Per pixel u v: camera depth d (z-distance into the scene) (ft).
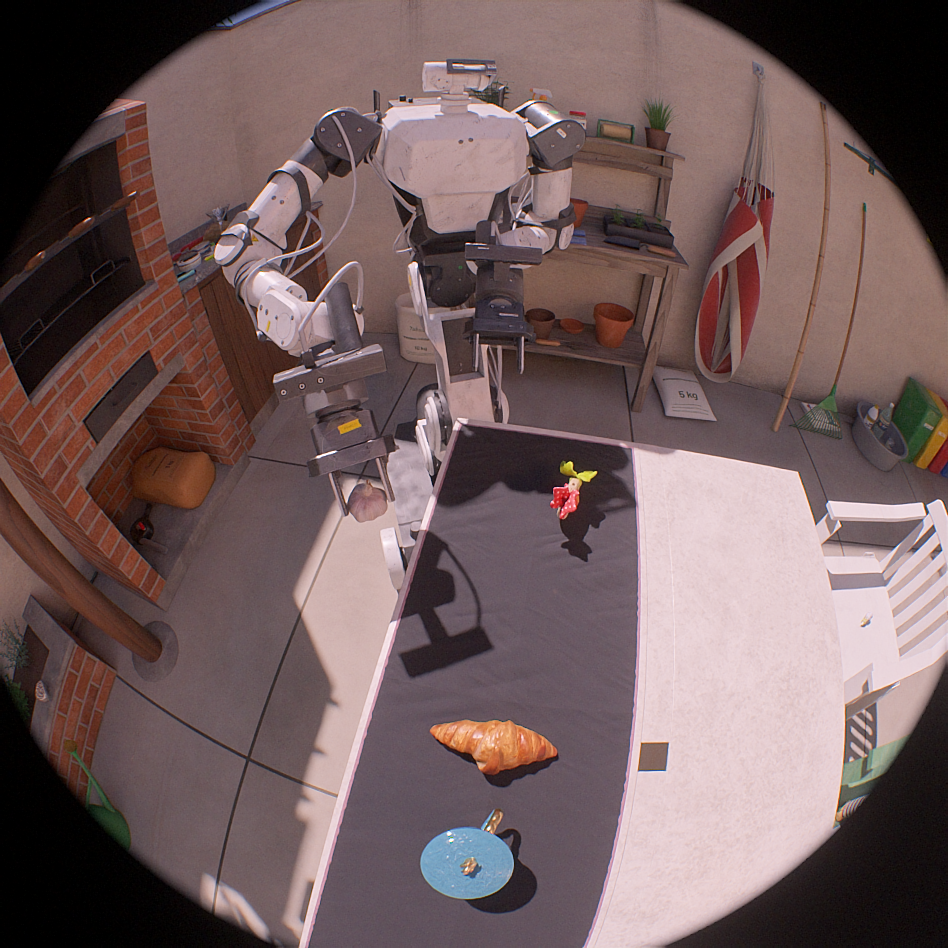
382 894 1.017
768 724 1.430
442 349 3.087
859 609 2.521
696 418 6.333
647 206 5.366
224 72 3.817
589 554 2.178
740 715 1.500
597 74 3.866
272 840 2.524
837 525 2.492
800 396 6.957
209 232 5.005
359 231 6.647
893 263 3.944
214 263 4.239
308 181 1.906
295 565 4.731
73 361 2.453
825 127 2.773
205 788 2.773
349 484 5.578
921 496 5.102
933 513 2.068
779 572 2.016
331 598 4.461
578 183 5.382
